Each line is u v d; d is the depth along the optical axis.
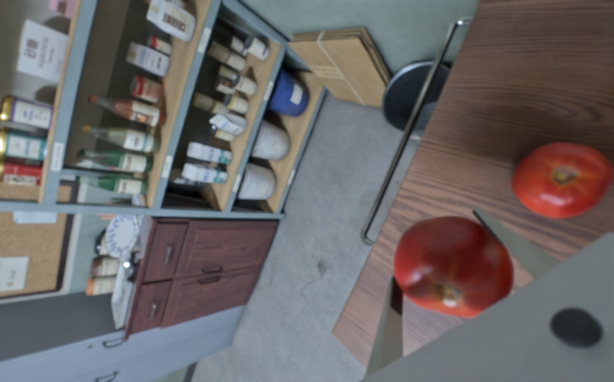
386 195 1.232
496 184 0.241
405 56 0.932
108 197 1.275
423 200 0.288
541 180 0.179
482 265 0.111
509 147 0.237
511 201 0.231
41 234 1.112
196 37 0.912
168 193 1.308
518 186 0.194
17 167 0.744
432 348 0.054
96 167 1.187
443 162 0.278
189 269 1.291
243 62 1.343
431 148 0.289
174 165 1.465
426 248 0.126
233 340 1.948
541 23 0.229
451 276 0.117
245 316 1.879
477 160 0.255
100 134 1.149
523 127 0.231
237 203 1.703
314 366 1.387
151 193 1.036
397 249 0.144
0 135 0.681
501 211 0.235
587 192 0.162
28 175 0.772
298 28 1.047
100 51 1.033
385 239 0.314
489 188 0.244
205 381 2.168
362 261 1.275
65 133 0.748
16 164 0.744
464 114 0.269
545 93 0.222
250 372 1.759
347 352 1.259
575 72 0.208
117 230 1.248
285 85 1.334
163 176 1.024
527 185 0.186
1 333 0.985
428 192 0.285
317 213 1.522
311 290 1.476
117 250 1.194
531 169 0.186
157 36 1.157
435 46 0.787
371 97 1.242
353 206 1.355
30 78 0.913
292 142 1.588
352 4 0.740
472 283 0.112
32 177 0.782
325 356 1.346
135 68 1.146
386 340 0.110
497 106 0.248
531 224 0.218
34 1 0.843
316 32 1.006
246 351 1.819
